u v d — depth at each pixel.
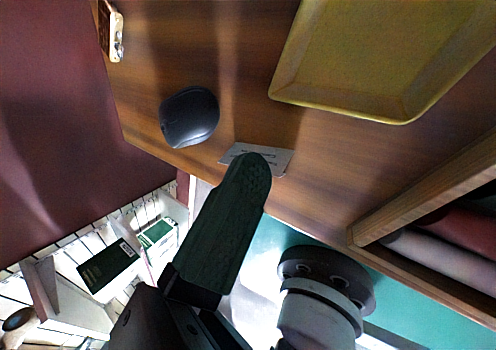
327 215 0.145
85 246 0.777
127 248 0.761
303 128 0.124
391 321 0.282
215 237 0.060
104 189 0.711
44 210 0.561
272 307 1.589
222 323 0.063
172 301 0.057
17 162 0.448
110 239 0.886
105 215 0.787
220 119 0.166
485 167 0.068
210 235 0.060
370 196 0.119
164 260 1.147
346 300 0.232
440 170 0.088
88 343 0.879
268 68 0.119
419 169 0.097
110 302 1.209
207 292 0.065
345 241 0.146
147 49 0.181
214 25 0.128
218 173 0.206
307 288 0.253
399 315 0.268
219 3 0.119
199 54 0.147
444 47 0.071
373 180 0.113
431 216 0.091
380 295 0.272
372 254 0.113
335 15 0.086
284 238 0.343
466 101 0.077
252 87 0.133
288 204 0.165
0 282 0.550
